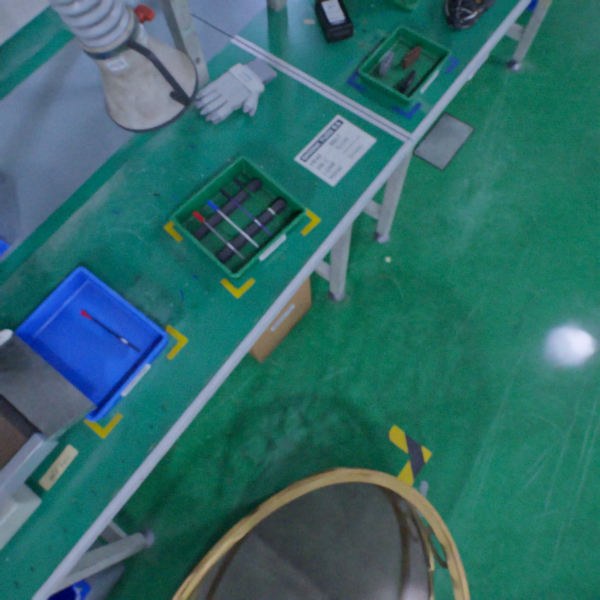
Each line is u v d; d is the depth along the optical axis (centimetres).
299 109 108.5
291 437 161.1
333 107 108.3
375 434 160.4
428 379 165.9
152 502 155.9
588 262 178.2
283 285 94.1
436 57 111.4
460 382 165.1
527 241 182.1
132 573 149.1
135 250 98.0
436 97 108.2
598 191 188.2
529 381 164.3
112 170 104.8
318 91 110.0
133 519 154.4
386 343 170.8
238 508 154.3
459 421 160.7
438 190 191.1
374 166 102.6
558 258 179.2
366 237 185.3
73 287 93.8
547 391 162.9
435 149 197.5
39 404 78.9
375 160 103.1
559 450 156.4
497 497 152.4
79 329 92.2
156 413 86.7
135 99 74.7
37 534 80.6
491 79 208.8
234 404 165.5
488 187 190.7
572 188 189.1
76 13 61.9
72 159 106.3
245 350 91.6
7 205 102.9
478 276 178.0
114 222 100.4
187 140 106.8
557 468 154.6
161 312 93.2
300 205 94.9
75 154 106.8
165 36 117.7
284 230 93.2
